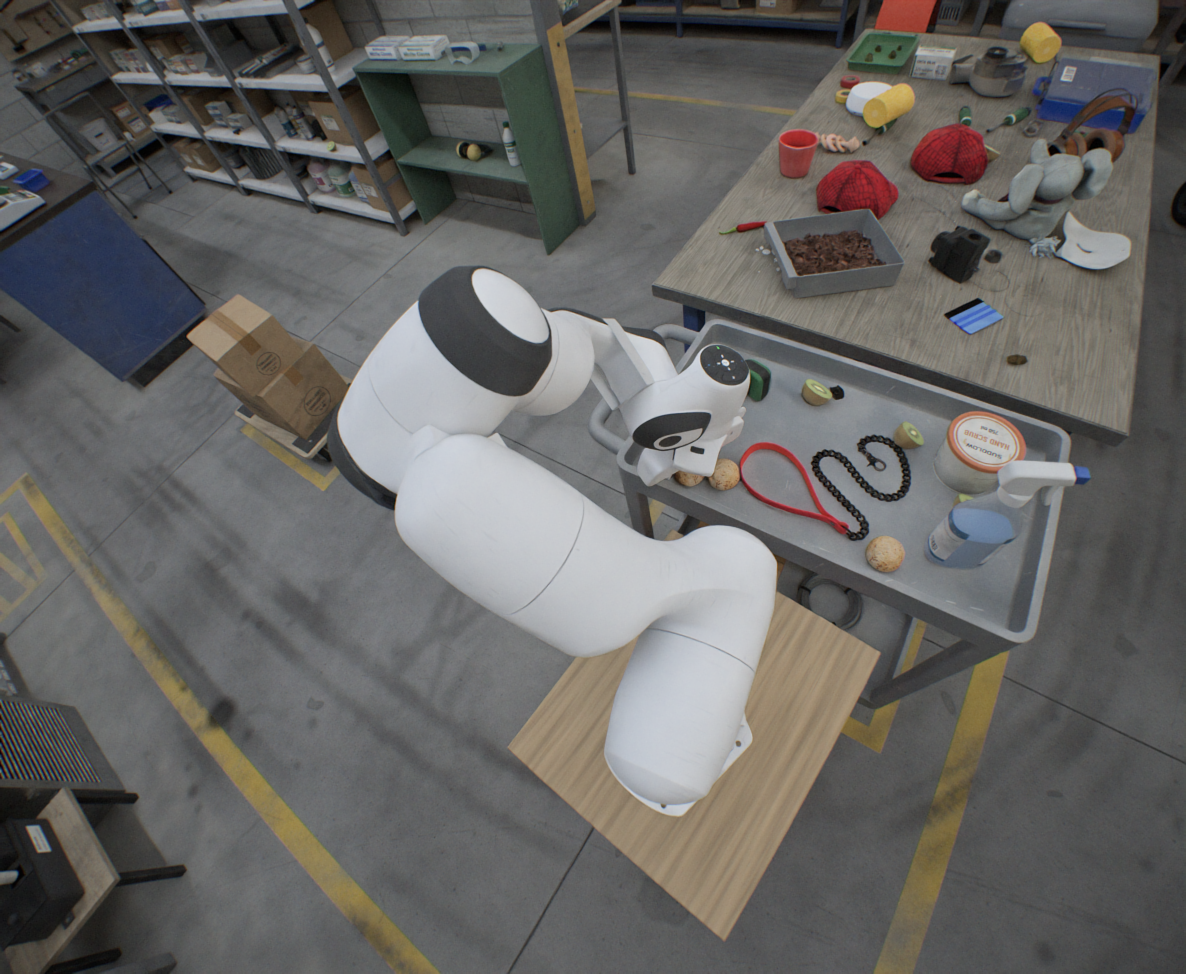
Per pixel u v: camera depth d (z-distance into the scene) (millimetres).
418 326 340
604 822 684
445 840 1369
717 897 618
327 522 2021
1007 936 1071
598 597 359
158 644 1842
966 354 1000
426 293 342
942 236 1072
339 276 2974
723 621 429
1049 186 1022
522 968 1189
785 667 755
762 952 1136
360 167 2872
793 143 1407
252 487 2189
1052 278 1073
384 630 1738
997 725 1300
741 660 427
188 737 1632
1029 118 1427
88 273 2334
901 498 879
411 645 1695
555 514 348
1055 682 1327
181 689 1729
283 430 2151
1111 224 1136
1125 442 1658
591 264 2622
